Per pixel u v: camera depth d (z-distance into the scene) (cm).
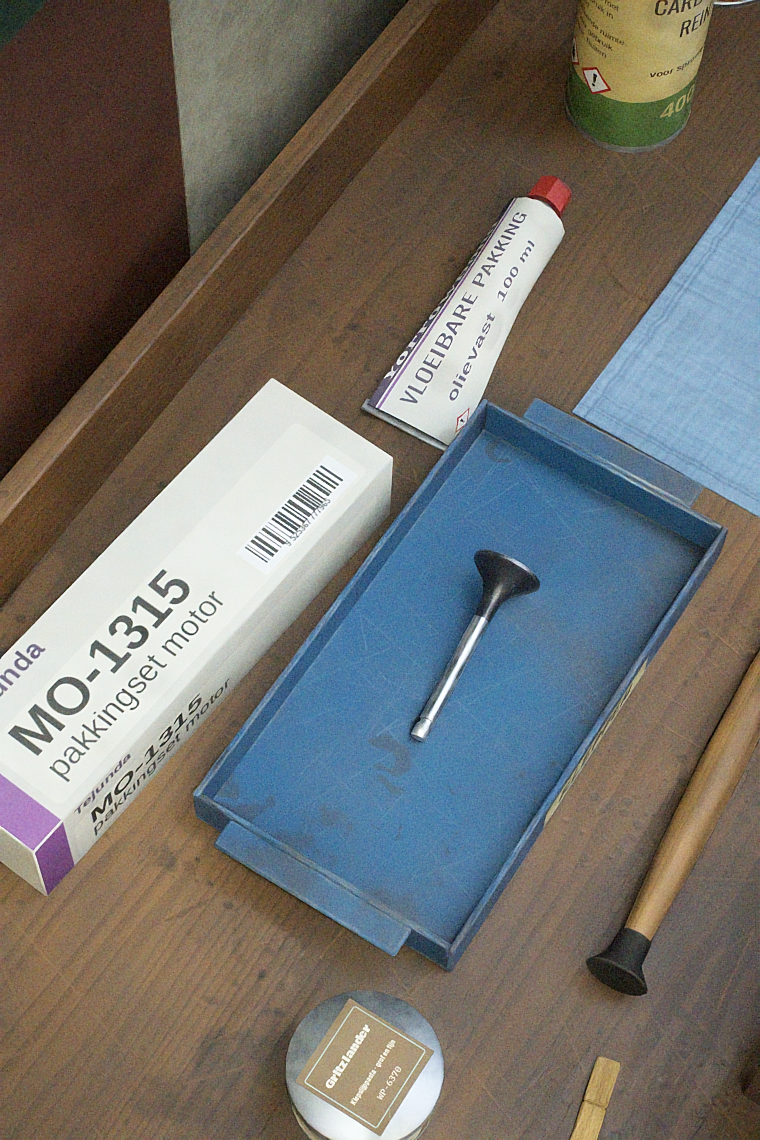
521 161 113.2
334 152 107.9
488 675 98.4
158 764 95.4
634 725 97.7
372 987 91.5
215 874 93.8
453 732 97.0
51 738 91.2
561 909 93.4
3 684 92.4
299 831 94.5
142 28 93.9
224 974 91.6
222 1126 88.6
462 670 97.3
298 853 91.7
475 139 113.8
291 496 97.2
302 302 108.5
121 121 96.5
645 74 108.5
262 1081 89.5
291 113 112.4
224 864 94.0
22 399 101.5
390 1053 87.2
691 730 97.6
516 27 117.6
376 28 116.9
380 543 99.0
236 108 106.2
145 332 100.1
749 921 93.3
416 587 100.5
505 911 93.3
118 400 99.6
